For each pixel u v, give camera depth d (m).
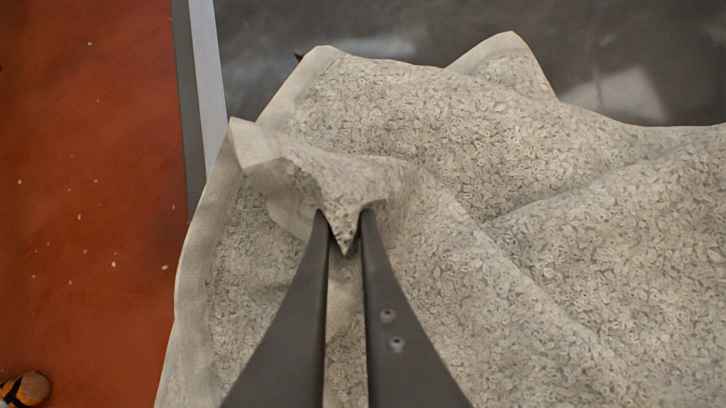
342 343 0.192
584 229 0.183
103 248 1.329
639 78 0.242
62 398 1.231
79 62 1.528
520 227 0.191
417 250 0.195
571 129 0.205
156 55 1.480
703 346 0.170
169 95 1.430
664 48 0.244
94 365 1.240
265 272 0.214
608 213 0.181
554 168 0.202
